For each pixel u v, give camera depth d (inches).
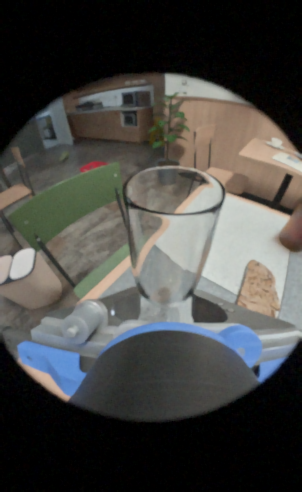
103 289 10.83
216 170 53.03
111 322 2.93
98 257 50.52
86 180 20.12
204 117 60.26
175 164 74.85
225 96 49.51
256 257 12.14
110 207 70.00
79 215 22.05
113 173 22.10
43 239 18.49
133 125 128.03
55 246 54.55
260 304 9.00
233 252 12.59
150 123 133.39
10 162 124.84
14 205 77.23
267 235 13.82
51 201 17.70
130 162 108.89
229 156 65.10
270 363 1.98
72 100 156.22
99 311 2.70
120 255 28.05
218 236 13.89
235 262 11.90
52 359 2.08
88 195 21.55
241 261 11.94
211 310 4.27
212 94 51.81
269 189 63.13
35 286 32.25
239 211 16.42
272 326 2.67
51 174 103.24
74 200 20.31
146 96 114.60
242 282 10.49
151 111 126.82
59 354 2.23
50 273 38.13
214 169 53.65
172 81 55.78
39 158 138.03
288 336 2.37
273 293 9.32
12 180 104.92
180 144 74.91
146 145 140.18
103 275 25.29
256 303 9.08
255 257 12.15
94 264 48.65
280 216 15.78
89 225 61.82
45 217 17.79
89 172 19.79
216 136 62.80
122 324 2.08
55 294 38.70
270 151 34.52
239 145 59.67
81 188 20.21
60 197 18.49
